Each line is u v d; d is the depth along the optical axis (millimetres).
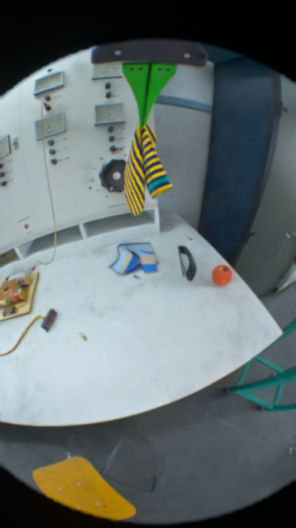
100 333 341
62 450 536
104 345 321
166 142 540
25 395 211
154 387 263
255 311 377
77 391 245
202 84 311
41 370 262
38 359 279
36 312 369
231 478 396
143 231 602
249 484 300
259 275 1003
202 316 374
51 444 546
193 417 800
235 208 600
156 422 785
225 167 550
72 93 185
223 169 567
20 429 539
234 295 416
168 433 727
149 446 658
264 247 745
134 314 379
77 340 325
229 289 432
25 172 296
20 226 392
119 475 472
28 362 268
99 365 289
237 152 448
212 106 405
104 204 481
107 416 217
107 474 465
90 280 456
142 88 84
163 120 452
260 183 424
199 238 616
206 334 340
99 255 540
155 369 289
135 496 338
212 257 532
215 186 667
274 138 281
